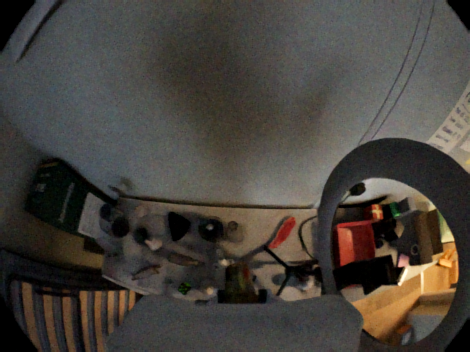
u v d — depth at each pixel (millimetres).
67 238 543
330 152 333
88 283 438
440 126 181
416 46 88
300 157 358
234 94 233
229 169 418
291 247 527
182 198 618
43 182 326
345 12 100
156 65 183
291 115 260
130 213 604
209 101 245
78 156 389
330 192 184
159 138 324
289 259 505
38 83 126
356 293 403
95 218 582
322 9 107
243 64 189
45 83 138
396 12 65
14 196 214
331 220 201
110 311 467
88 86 188
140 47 154
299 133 294
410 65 120
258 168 407
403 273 309
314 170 399
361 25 107
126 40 139
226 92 230
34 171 353
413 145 67
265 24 138
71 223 425
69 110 223
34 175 353
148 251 523
